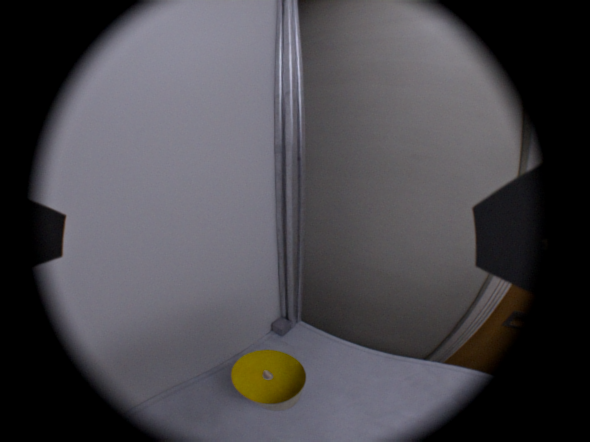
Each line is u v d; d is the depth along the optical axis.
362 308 0.365
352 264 0.362
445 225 0.211
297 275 0.276
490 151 0.104
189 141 0.132
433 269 0.237
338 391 0.141
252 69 0.156
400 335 0.296
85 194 0.054
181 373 0.128
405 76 0.174
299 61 0.174
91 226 0.062
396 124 0.232
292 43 0.152
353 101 0.268
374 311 0.343
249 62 0.148
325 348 0.243
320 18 0.197
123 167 0.084
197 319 0.164
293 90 0.181
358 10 0.133
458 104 0.122
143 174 0.103
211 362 0.179
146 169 0.105
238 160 0.182
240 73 0.146
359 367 0.183
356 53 0.211
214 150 0.156
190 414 0.073
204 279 0.171
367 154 0.287
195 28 0.070
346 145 0.309
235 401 0.120
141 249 0.110
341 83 0.266
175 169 0.128
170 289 0.136
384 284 0.318
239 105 0.163
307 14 0.205
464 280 0.178
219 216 0.177
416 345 0.258
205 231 0.166
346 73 0.249
